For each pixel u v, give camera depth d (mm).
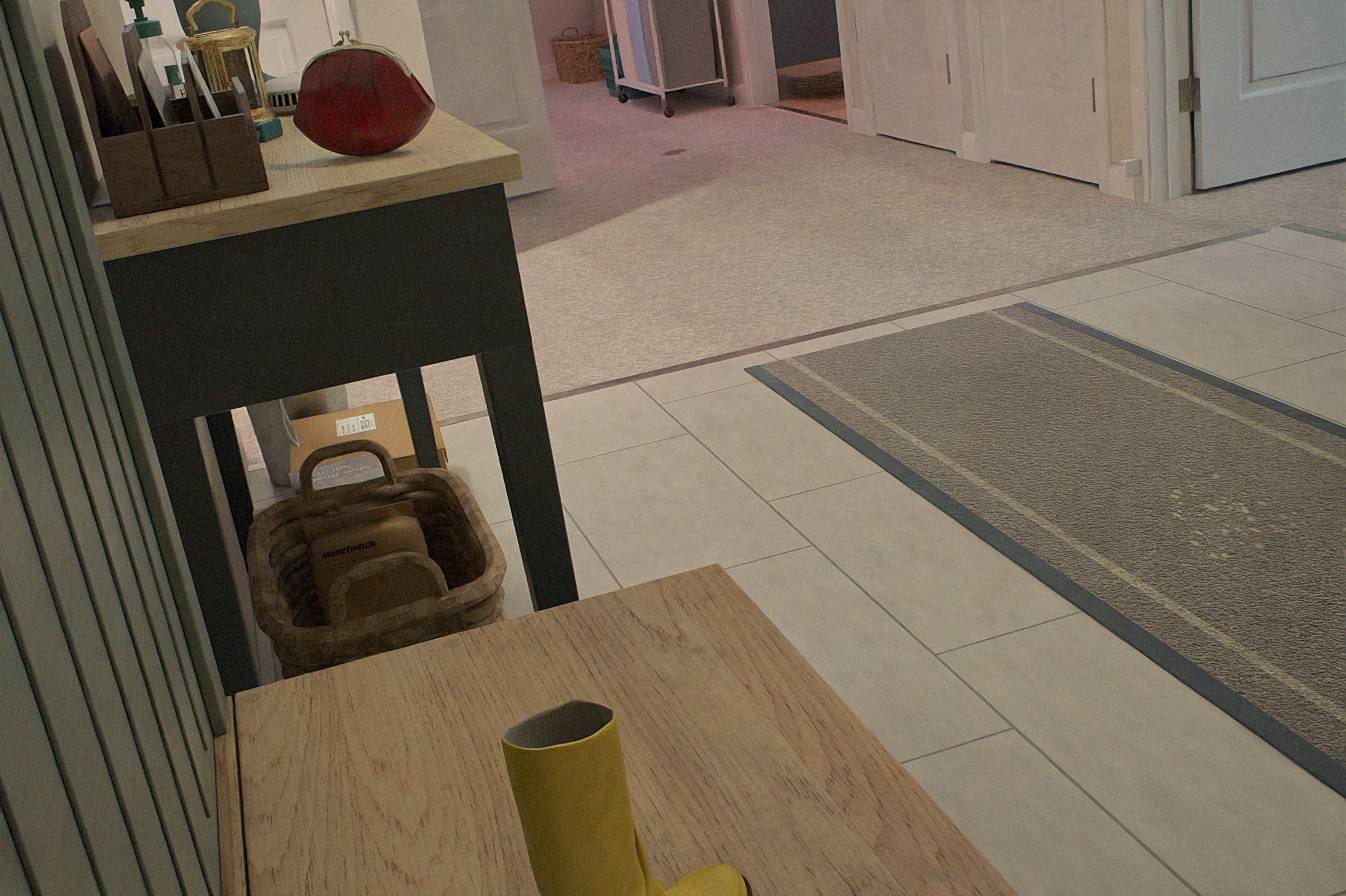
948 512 2335
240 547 2277
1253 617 1902
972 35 4727
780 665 1020
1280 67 3989
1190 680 1784
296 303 1181
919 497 2419
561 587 1324
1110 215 3973
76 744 548
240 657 1253
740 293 3772
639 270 4159
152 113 1220
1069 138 4356
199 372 1174
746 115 6588
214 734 1042
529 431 1272
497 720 1006
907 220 4258
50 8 1336
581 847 664
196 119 1154
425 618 1396
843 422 2780
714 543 2367
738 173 5316
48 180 886
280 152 1397
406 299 1207
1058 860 1517
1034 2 4367
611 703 1005
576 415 3058
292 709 1062
